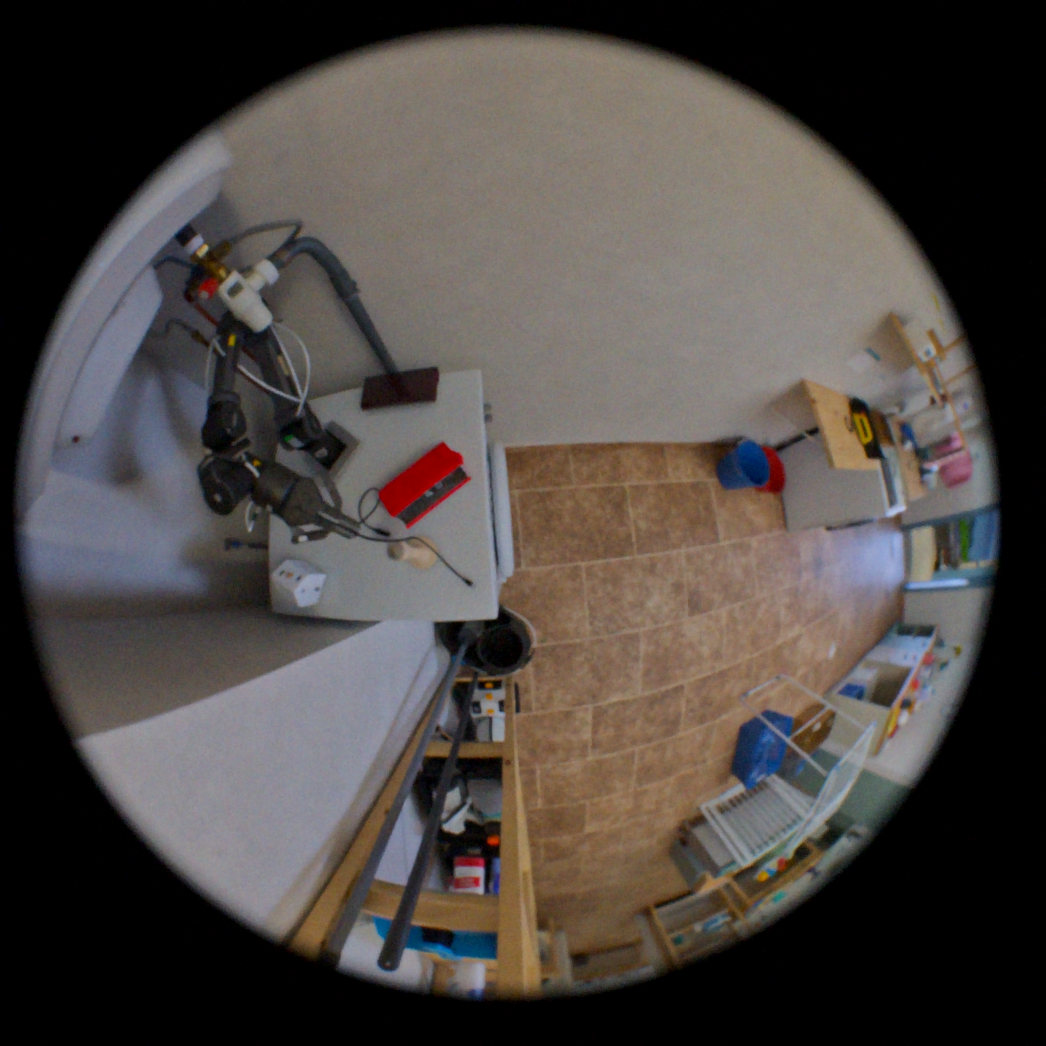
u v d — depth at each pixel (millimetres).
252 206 144
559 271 453
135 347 89
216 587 597
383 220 289
